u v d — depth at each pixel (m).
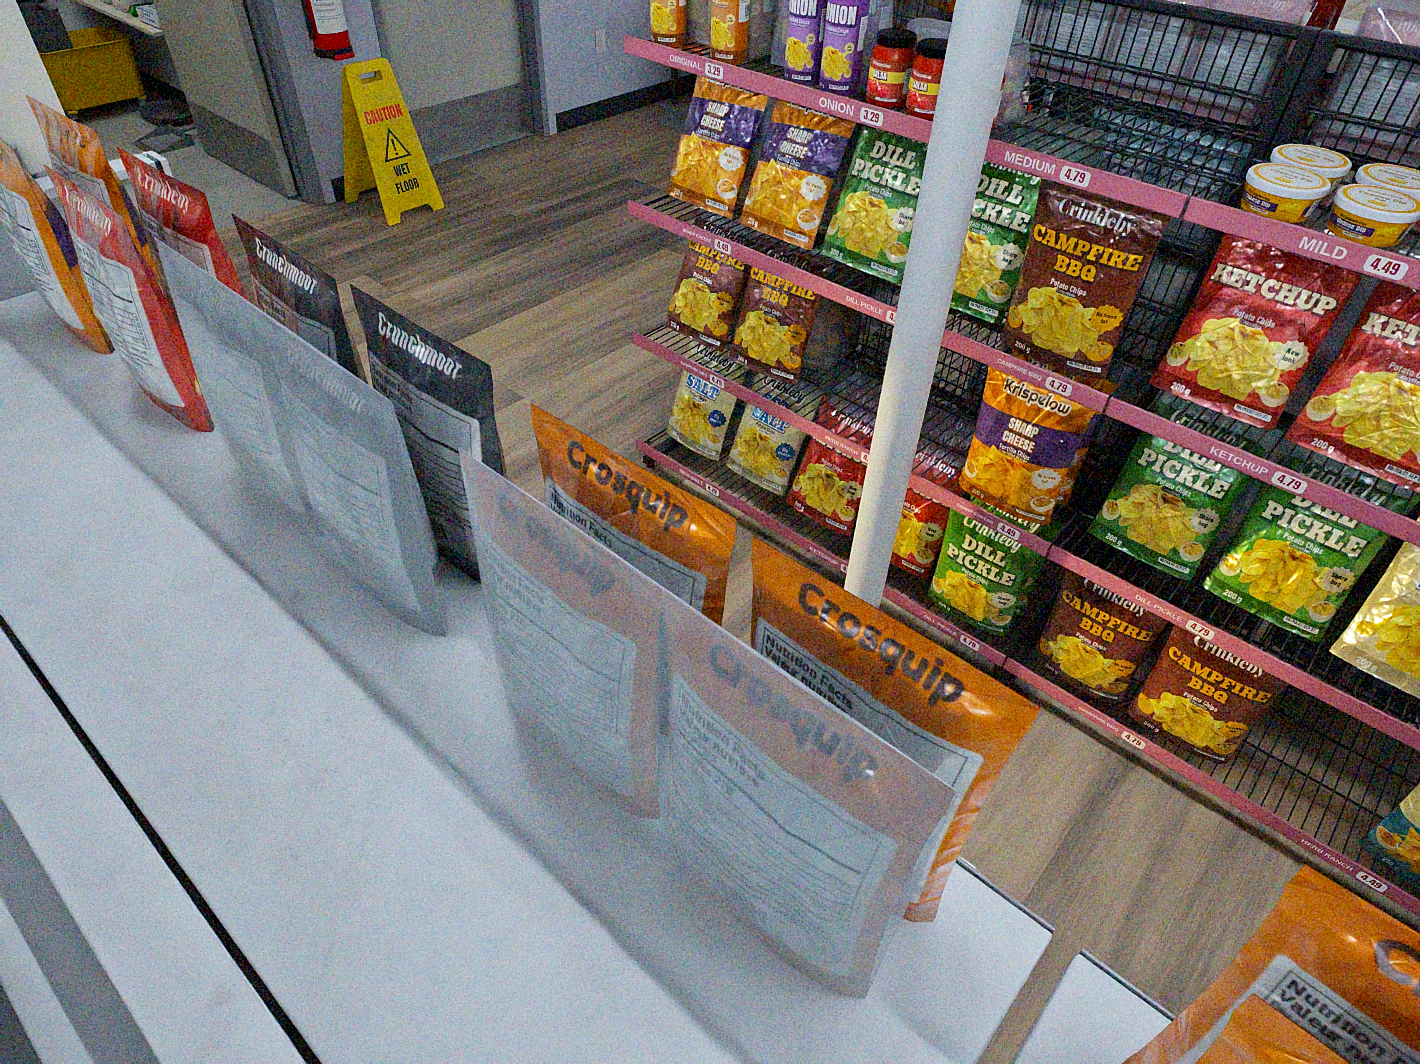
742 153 2.040
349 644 0.656
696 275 2.317
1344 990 0.329
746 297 2.234
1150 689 1.883
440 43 4.278
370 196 4.199
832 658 0.437
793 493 2.423
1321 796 1.958
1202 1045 0.390
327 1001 0.475
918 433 1.759
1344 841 1.879
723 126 2.039
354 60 3.911
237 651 0.648
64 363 0.920
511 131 4.806
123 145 4.585
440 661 0.647
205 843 0.539
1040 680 2.026
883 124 1.614
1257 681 1.722
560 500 0.539
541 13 4.491
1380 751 1.922
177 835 0.542
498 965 0.491
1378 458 1.408
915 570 2.247
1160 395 1.612
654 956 0.497
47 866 0.423
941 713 0.406
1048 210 1.548
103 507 0.759
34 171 0.999
